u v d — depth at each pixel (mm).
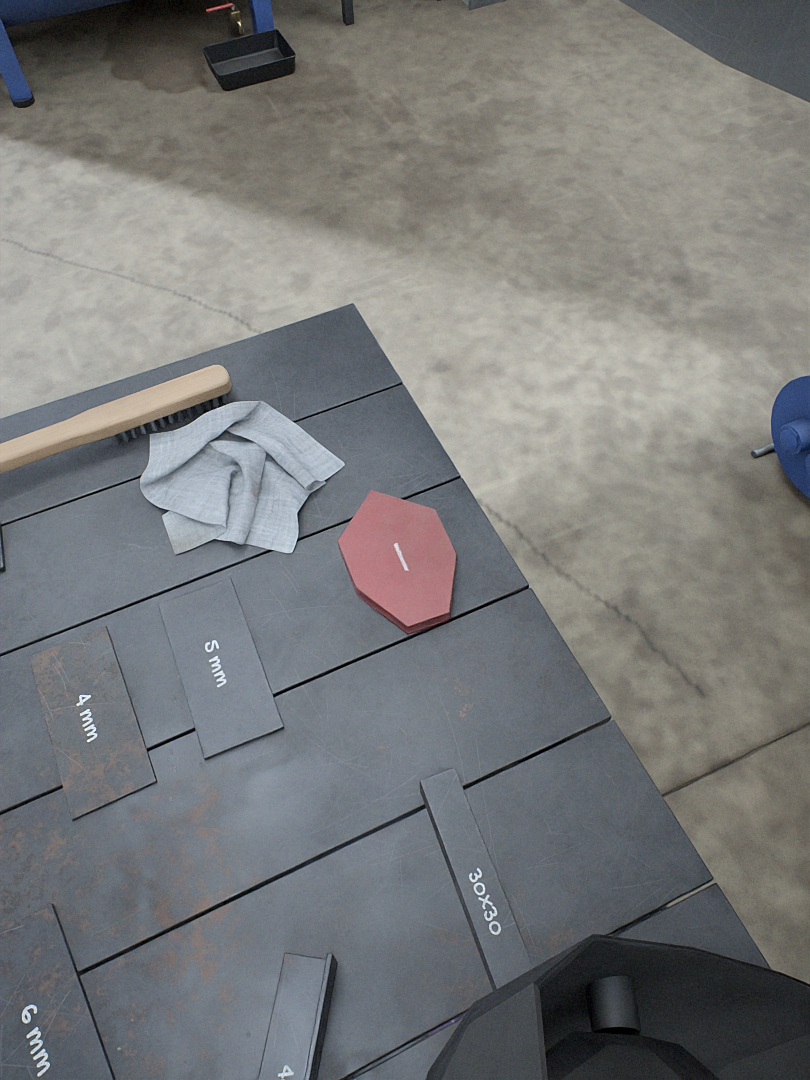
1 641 800
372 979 642
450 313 2223
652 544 1830
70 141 2659
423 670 774
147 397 911
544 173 2524
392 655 782
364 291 2275
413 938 656
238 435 923
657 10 161
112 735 744
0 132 2689
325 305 2250
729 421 2006
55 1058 616
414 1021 627
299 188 2515
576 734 743
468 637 790
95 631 799
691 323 2180
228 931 662
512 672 771
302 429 928
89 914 671
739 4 157
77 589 828
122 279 2320
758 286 2245
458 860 656
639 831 694
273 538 852
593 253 2332
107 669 778
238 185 2528
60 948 654
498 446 1983
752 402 2035
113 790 719
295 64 2864
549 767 724
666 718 1622
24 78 2704
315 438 922
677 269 2289
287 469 880
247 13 3041
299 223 2430
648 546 1827
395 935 657
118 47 2939
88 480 899
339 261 2341
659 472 1932
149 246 2391
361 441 918
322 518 866
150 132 2677
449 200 2469
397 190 2499
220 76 2734
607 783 715
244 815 708
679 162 2533
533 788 714
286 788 719
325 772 726
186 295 2282
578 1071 544
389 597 795
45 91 2805
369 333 1005
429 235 2389
